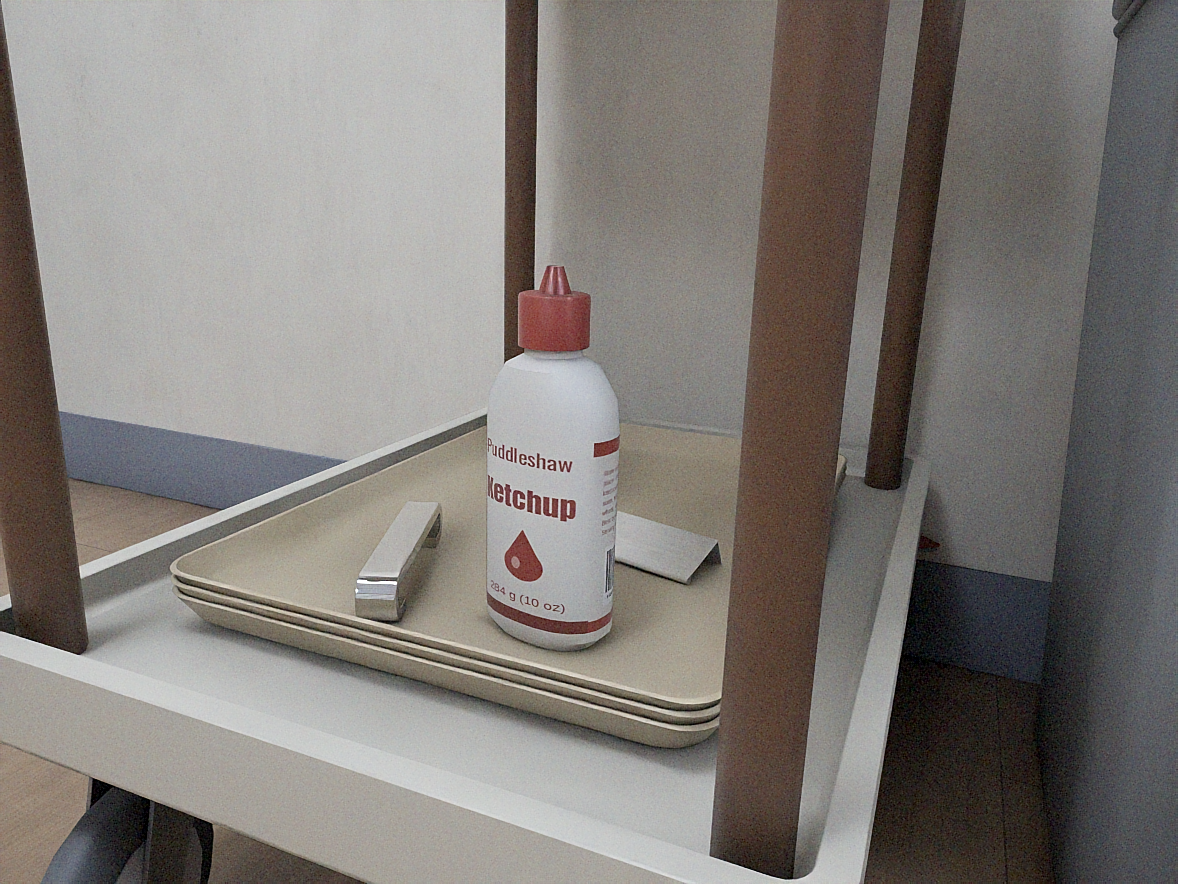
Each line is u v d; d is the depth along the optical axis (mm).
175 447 1181
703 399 871
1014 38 699
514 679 375
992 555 796
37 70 1127
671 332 869
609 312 890
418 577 492
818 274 234
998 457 775
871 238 775
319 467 1088
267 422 1111
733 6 777
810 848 314
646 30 811
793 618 261
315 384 1065
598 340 902
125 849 422
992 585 798
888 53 737
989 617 806
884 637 425
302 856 340
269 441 1117
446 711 391
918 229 667
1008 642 804
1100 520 504
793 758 276
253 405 1113
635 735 361
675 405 885
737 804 281
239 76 1005
